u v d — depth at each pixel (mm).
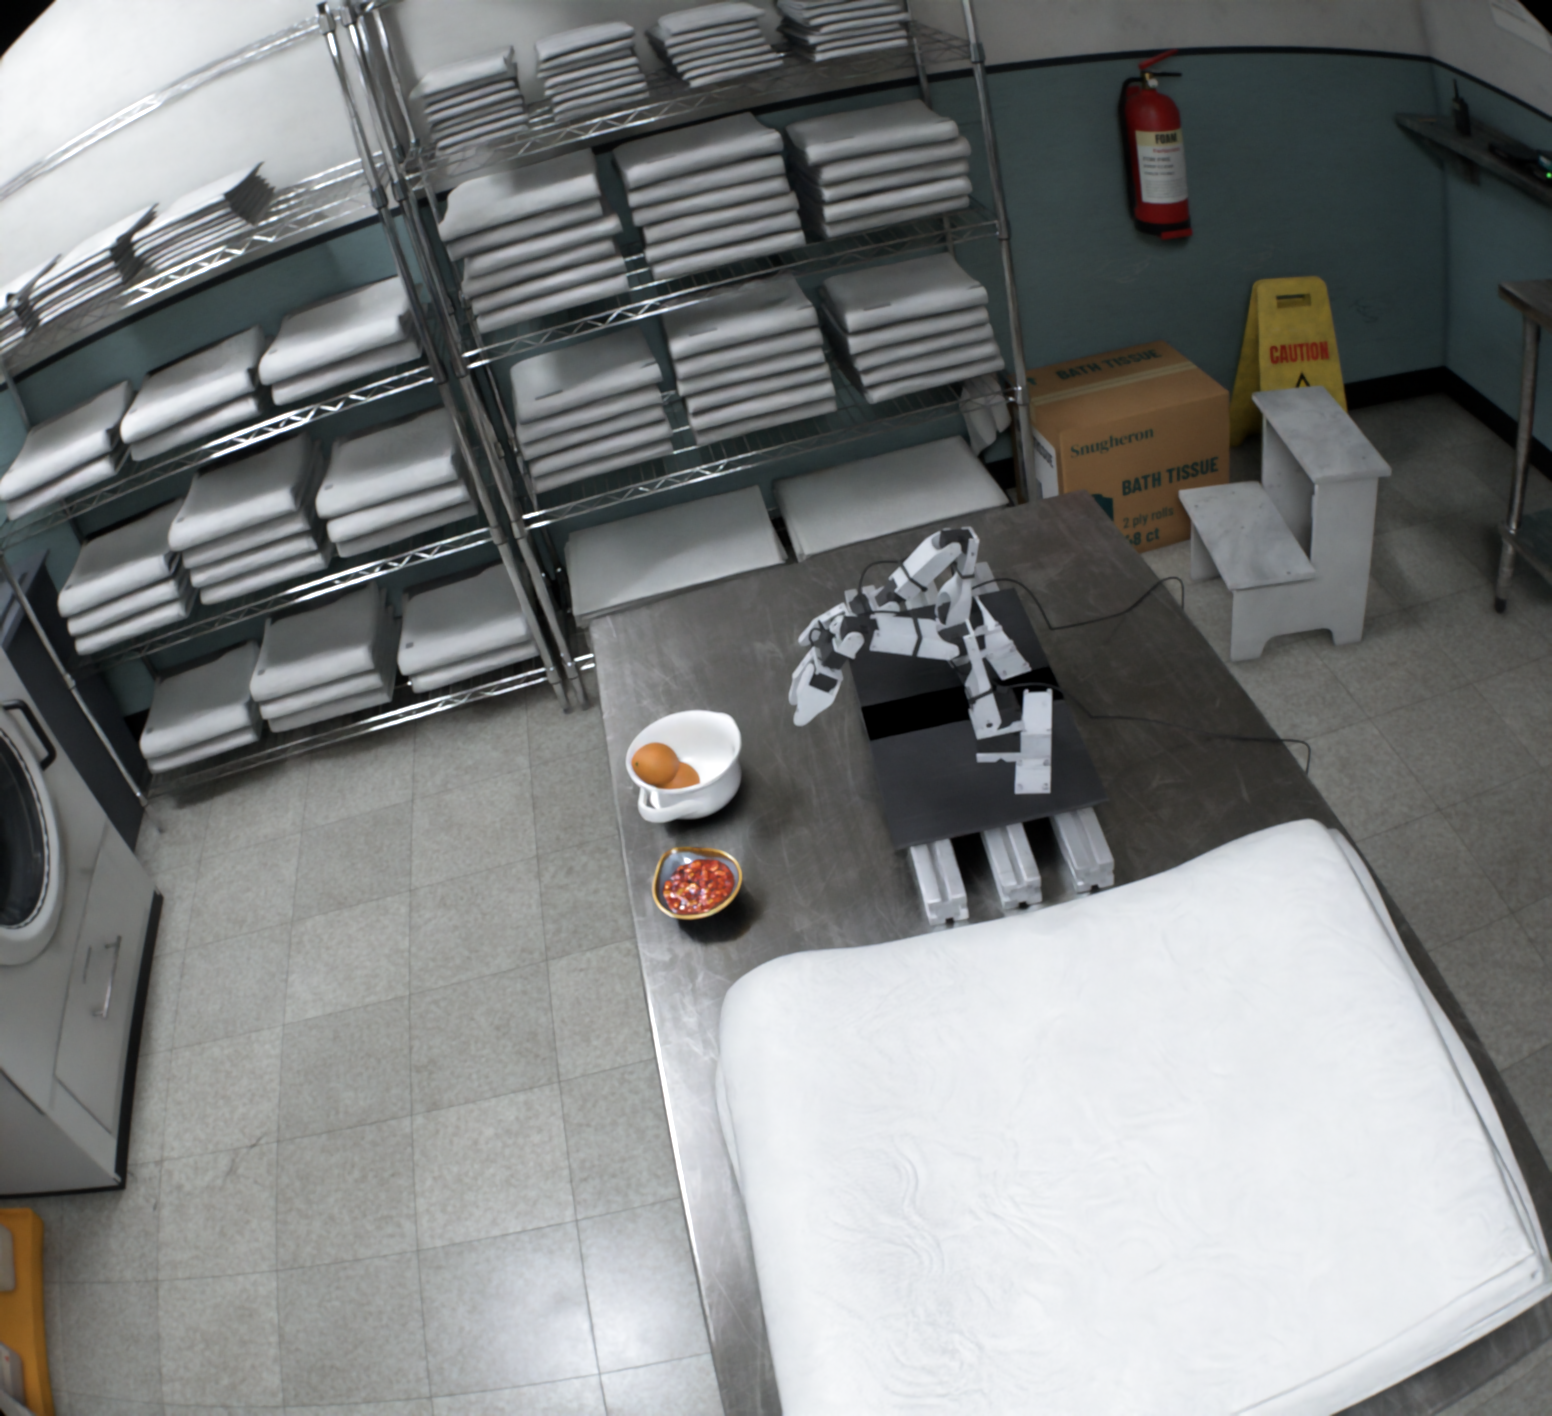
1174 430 2877
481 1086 2249
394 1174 2122
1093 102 2726
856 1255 894
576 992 2385
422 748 3057
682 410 3094
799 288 2717
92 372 2630
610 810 2757
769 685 1583
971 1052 1047
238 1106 2292
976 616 1429
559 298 2435
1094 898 1124
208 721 2903
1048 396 2954
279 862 2835
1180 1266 865
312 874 2782
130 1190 2151
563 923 2528
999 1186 956
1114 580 1613
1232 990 1021
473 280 2382
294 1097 2292
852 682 1556
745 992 1103
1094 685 1468
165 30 2093
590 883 2600
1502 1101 939
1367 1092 873
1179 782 1324
